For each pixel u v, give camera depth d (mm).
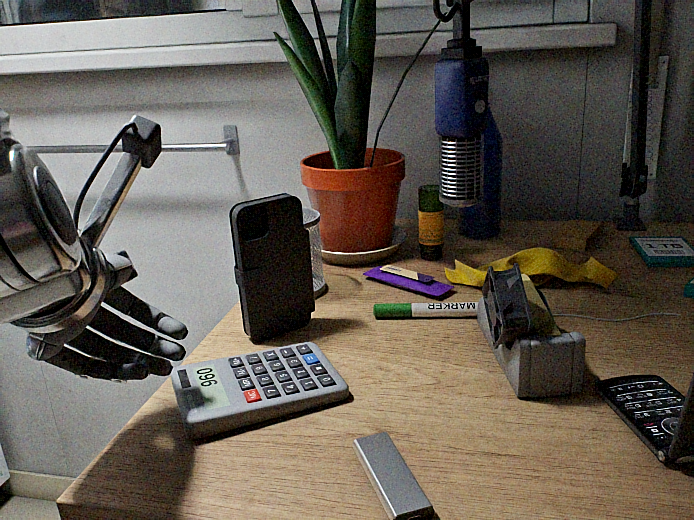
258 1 1026
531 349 536
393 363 624
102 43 1137
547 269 752
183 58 1023
